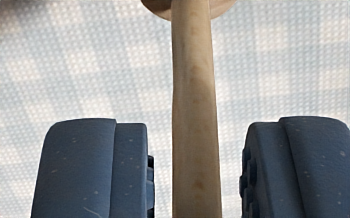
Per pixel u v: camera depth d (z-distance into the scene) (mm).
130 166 64
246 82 168
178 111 93
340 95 170
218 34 155
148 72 165
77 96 174
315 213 58
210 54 100
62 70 167
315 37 155
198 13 104
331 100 172
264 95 171
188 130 89
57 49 161
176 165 87
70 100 175
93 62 164
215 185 85
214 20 152
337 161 63
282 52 159
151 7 119
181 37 101
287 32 154
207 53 99
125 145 66
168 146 188
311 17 150
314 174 61
